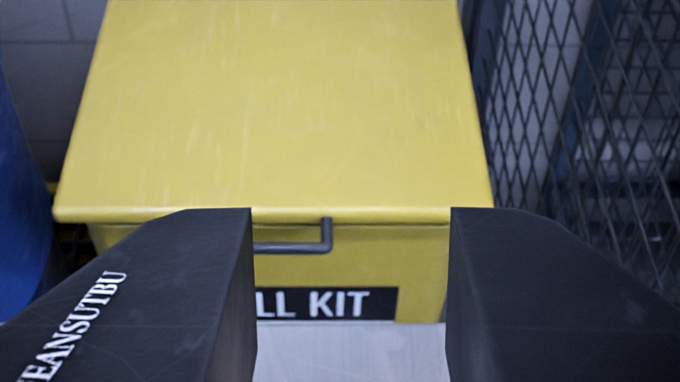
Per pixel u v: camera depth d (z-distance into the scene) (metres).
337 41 1.014
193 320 0.104
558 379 0.092
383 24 1.038
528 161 1.482
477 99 1.071
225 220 0.131
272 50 1.000
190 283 0.112
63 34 1.272
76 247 1.353
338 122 0.923
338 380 0.365
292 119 0.924
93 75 0.965
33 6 1.235
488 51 1.200
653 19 1.271
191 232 0.127
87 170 0.868
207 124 0.916
